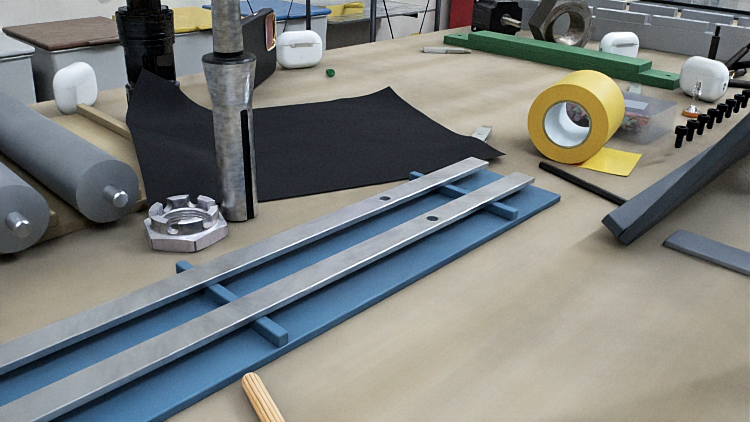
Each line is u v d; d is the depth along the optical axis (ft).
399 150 1.775
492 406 0.879
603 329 1.046
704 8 4.444
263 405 0.834
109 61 6.811
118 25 1.796
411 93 2.328
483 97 2.305
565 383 0.925
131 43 1.796
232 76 1.215
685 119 2.133
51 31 6.911
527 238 1.330
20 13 7.409
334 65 2.700
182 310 1.038
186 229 1.231
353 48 3.027
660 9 3.501
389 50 3.006
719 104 1.950
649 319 1.075
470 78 2.555
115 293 1.106
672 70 2.803
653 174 1.673
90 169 1.228
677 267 1.235
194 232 1.241
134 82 1.867
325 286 1.115
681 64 2.924
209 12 8.252
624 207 1.319
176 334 0.921
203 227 1.250
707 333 1.041
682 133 1.721
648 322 1.067
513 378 0.933
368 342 1.002
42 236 1.258
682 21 3.089
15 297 1.086
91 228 1.322
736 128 1.065
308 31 2.591
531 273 1.203
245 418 0.847
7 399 0.840
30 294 1.095
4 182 1.139
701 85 2.327
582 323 1.061
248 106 1.273
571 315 1.081
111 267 1.184
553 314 1.083
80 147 1.308
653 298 1.134
